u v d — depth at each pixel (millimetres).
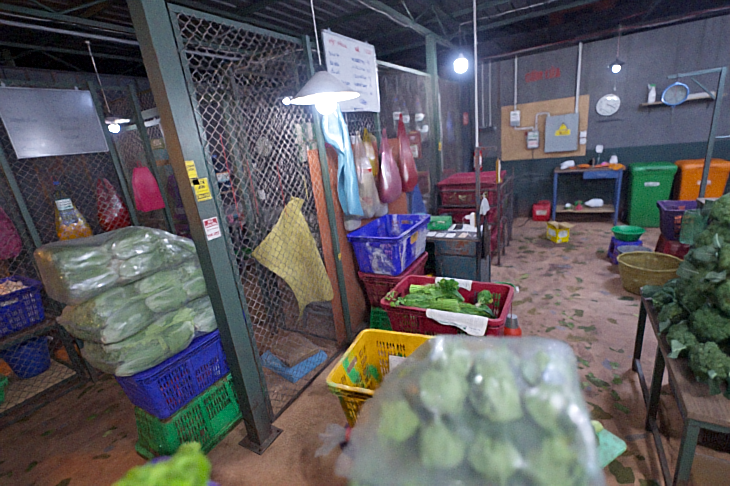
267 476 1835
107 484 1899
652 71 4692
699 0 6345
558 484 611
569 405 648
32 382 2719
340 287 2711
